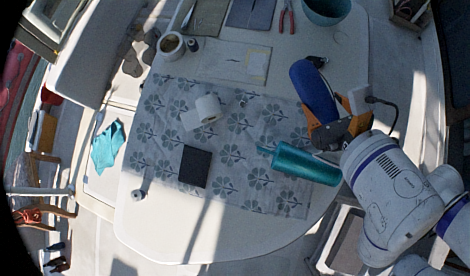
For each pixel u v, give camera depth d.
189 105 0.751
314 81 0.467
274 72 0.772
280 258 1.311
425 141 1.449
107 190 0.953
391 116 1.484
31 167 1.013
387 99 1.508
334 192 0.697
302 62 0.466
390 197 0.249
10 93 1.065
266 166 0.713
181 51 0.763
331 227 1.218
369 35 0.844
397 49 1.592
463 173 1.372
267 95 0.756
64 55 0.720
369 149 0.304
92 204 0.937
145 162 0.714
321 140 0.391
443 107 1.272
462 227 0.244
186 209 0.687
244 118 0.742
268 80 0.767
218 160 0.717
